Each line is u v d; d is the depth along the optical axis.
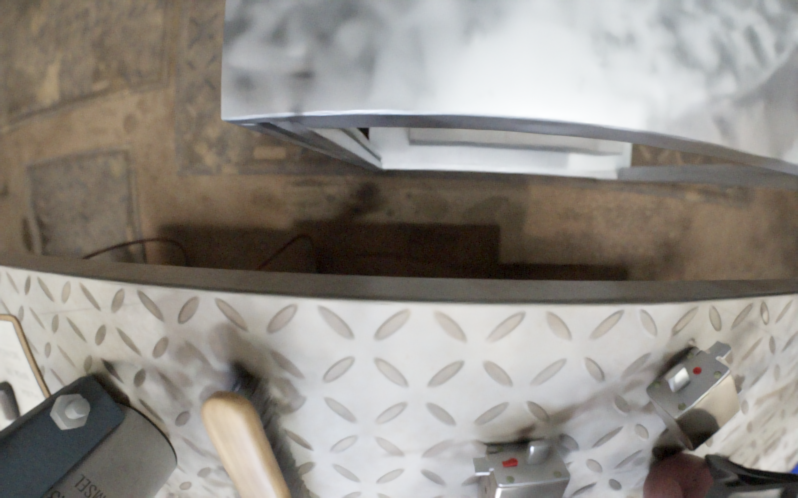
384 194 0.971
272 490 0.133
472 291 0.160
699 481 0.125
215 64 0.880
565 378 0.151
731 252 0.973
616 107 0.148
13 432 0.087
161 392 0.164
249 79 0.151
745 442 0.169
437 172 0.947
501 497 0.136
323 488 0.177
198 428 0.169
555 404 0.155
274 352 0.152
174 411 0.167
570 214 0.967
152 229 1.022
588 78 0.146
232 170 0.959
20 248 1.075
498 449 0.158
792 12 0.118
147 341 0.155
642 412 0.157
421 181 0.959
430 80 0.150
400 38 0.145
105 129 0.936
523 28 0.141
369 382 0.154
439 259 1.015
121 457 0.136
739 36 0.130
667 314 0.141
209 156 0.949
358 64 0.149
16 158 0.965
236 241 1.022
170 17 0.834
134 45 0.857
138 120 0.929
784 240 0.949
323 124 0.193
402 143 0.784
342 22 0.143
